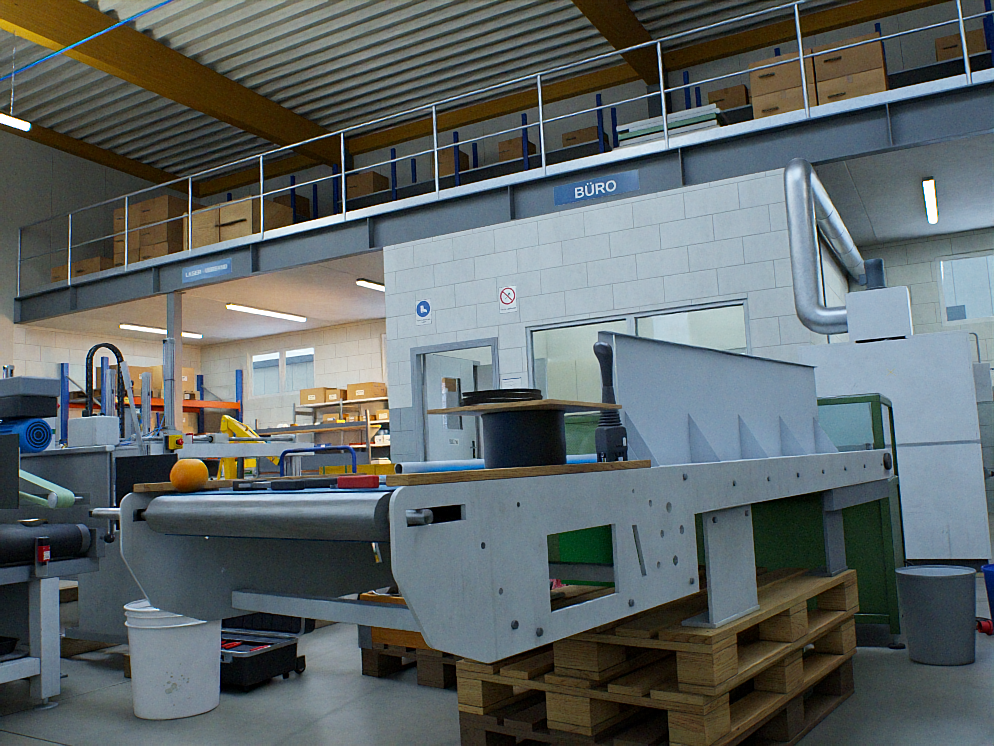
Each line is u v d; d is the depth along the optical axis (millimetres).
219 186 15850
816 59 7717
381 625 1618
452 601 1323
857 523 3650
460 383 9733
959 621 3199
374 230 9633
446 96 12933
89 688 3506
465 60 11822
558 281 8350
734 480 2198
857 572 3635
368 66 11939
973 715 2603
